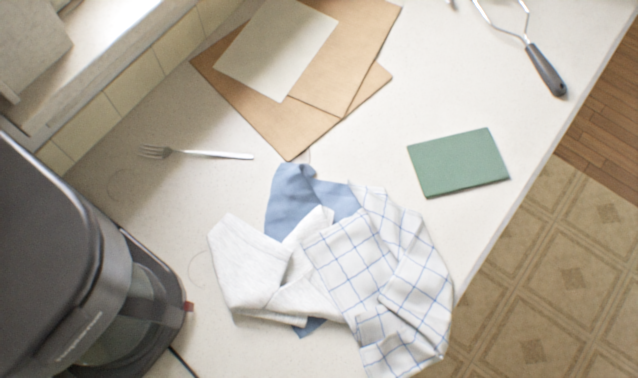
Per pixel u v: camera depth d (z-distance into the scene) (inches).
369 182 30.72
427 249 28.33
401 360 26.34
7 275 15.19
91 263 15.52
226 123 32.16
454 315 62.76
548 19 36.00
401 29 35.38
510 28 35.60
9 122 24.80
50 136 27.89
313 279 27.39
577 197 69.37
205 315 27.41
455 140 31.61
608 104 75.48
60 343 14.81
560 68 34.32
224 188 30.38
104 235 16.75
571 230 67.46
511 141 32.01
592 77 34.05
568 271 65.22
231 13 35.46
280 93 32.74
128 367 24.74
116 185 30.33
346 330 27.23
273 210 28.98
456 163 30.97
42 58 23.27
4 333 14.51
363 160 31.30
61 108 24.15
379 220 28.73
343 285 27.52
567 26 35.79
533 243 66.65
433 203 30.24
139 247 27.16
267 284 26.83
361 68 33.64
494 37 35.25
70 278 15.20
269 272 27.24
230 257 28.19
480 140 31.64
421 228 28.59
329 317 26.76
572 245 66.63
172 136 31.71
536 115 32.80
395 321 27.11
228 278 27.51
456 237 29.43
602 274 65.13
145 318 20.36
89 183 30.35
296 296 26.85
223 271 27.71
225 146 31.51
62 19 25.07
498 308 63.20
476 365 60.46
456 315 62.77
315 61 33.79
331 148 31.59
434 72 34.00
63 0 25.03
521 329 62.22
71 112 28.18
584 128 73.74
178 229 29.31
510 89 33.56
